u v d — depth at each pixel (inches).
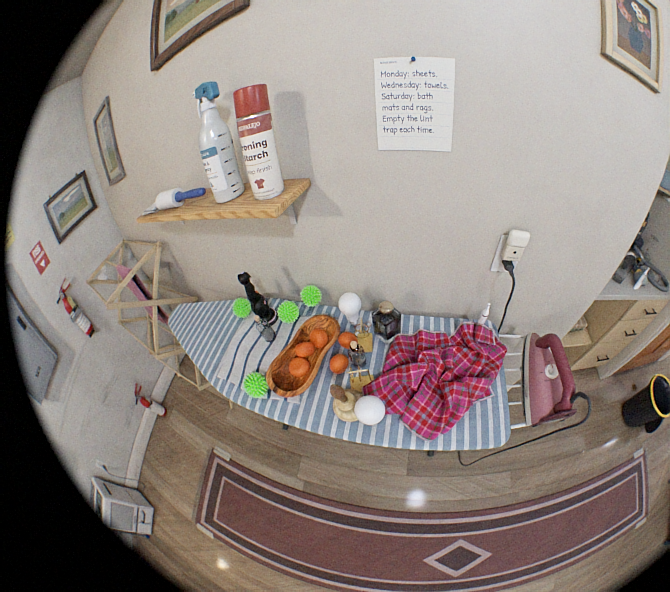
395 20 9.24
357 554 17.42
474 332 22.70
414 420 16.15
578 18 5.91
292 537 18.18
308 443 37.65
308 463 33.88
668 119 7.57
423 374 19.37
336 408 17.00
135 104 9.84
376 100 13.33
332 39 10.24
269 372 17.75
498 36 9.08
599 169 13.62
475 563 14.22
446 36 9.77
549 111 11.90
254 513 20.43
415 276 24.13
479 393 17.91
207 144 11.45
